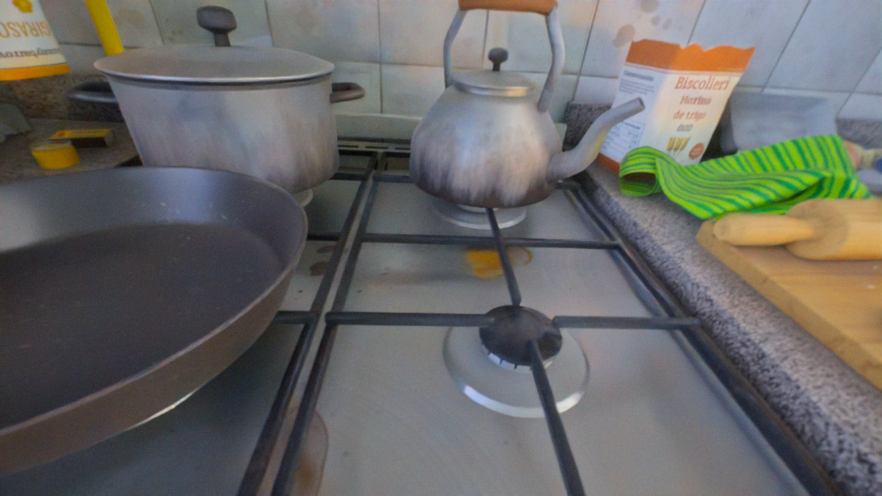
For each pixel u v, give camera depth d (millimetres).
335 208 455
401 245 392
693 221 402
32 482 185
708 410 245
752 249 322
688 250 348
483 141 363
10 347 202
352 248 328
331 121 411
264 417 222
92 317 224
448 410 233
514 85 365
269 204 299
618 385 257
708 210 393
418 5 517
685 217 409
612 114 337
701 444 224
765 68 582
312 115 372
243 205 313
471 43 546
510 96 369
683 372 270
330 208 454
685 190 435
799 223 292
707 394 255
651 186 477
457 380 251
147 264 271
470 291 334
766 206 394
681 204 410
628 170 443
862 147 591
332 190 498
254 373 247
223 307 238
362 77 567
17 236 275
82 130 486
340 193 492
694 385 261
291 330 282
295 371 216
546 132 385
